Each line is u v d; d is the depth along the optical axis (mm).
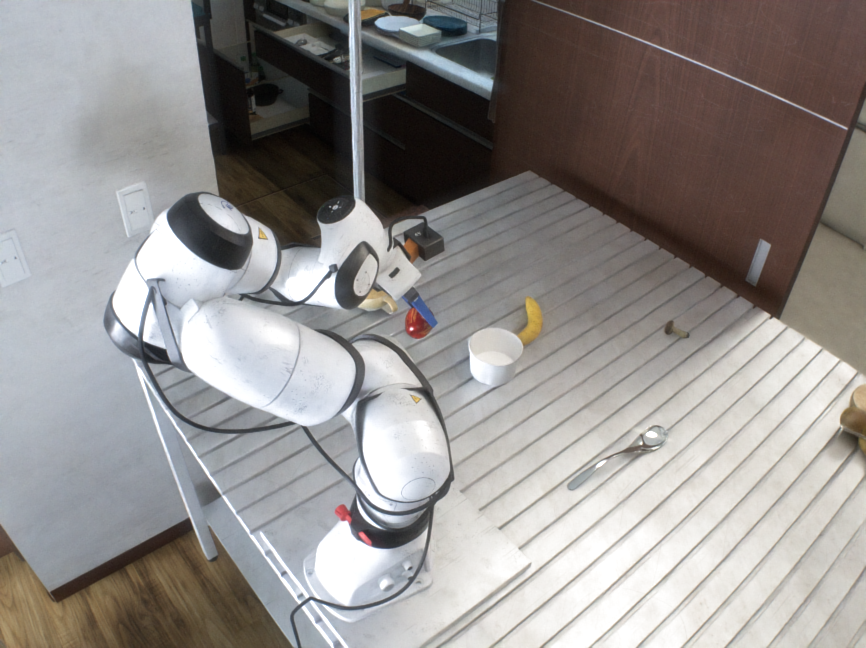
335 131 3942
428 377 1488
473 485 1296
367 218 1151
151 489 1992
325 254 1129
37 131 1270
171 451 1756
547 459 1332
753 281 1831
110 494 1894
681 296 1729
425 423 865
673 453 1349
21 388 1536
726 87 1655
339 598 1062
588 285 1747
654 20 1736
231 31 4294
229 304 754
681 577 1141
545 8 2006
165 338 763
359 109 1582
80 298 1528
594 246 1878
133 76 1344
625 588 1126
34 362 1527
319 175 3936
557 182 2272
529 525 1219
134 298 759
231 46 4297
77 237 1447
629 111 1927
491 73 3408
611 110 1977
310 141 4252
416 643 1028
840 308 3202
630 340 1597
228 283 793
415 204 3720
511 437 1371
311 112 4078
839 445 1367
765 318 1676
